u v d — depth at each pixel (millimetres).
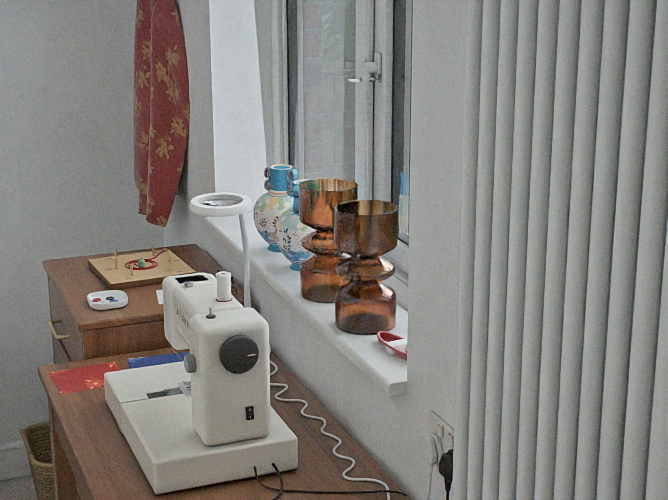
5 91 3548
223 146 3205
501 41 1544
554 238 1482
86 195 3720
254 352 2152
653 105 1266
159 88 3385
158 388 2463
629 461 1383
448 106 1911
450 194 1939
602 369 1443
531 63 1504
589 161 1409
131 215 3790
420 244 2065
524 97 1516
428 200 2017
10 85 3548
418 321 2108
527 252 1543
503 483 1675
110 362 2779
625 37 1329
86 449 2360
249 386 2195
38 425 3733
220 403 2183
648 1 1272
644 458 1383
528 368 1578
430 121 1977
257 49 3167
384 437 2313
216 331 2144
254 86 3191
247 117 3207
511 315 1602
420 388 2132
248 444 2221
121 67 3653
